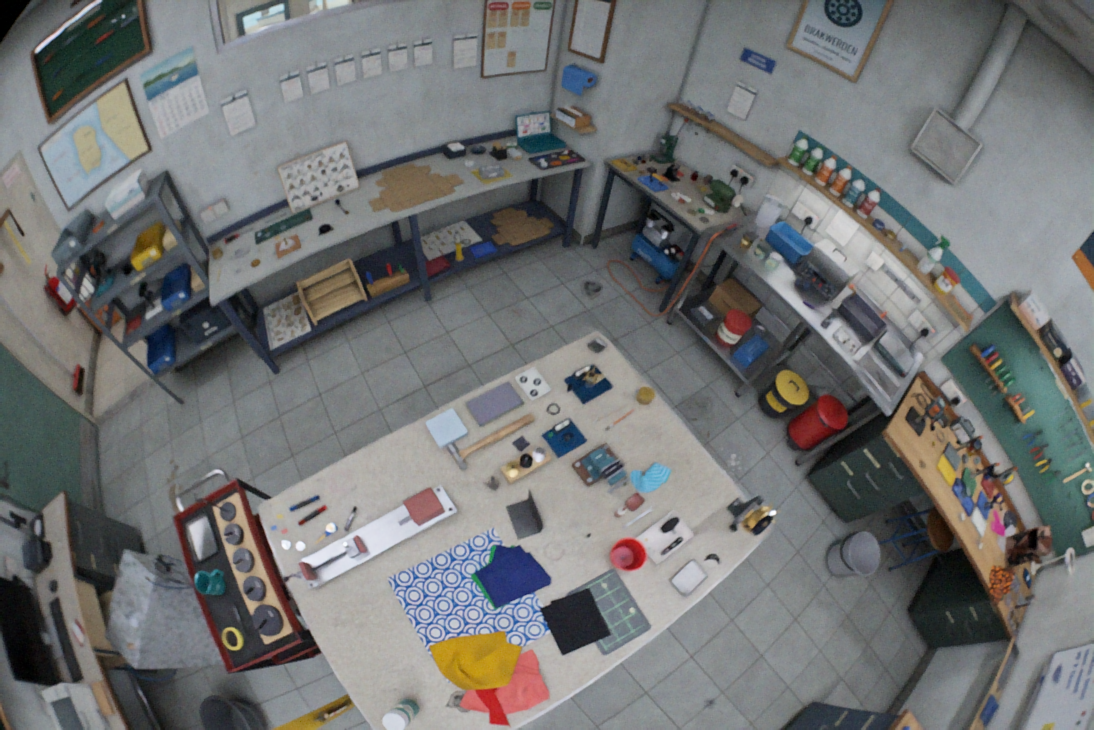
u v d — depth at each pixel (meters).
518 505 1.250
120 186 0.916
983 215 1.140
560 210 3.085
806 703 1.549
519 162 2.303
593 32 1.764
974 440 1.404
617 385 1.531
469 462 1.303
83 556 0.831
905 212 1.517
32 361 1.020
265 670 1.318
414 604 1.040
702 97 2.127
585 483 1.310
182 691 1.054
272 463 1.911
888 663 1.658
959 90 0.888
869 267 1.867
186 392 2.005
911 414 1.660
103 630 0.693
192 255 1.416
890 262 1.736
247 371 2.170
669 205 2.241
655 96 2.162
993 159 0.944
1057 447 1.082
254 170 1.583
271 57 1.138
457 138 2.294
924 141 1.208
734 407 2.512
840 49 1.245
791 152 1.789
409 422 2.178
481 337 2.536
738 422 2.457
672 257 2.784
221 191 1.523
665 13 1.591
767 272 1.951
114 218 0.950
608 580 1.159
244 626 0.877
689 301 2.697
